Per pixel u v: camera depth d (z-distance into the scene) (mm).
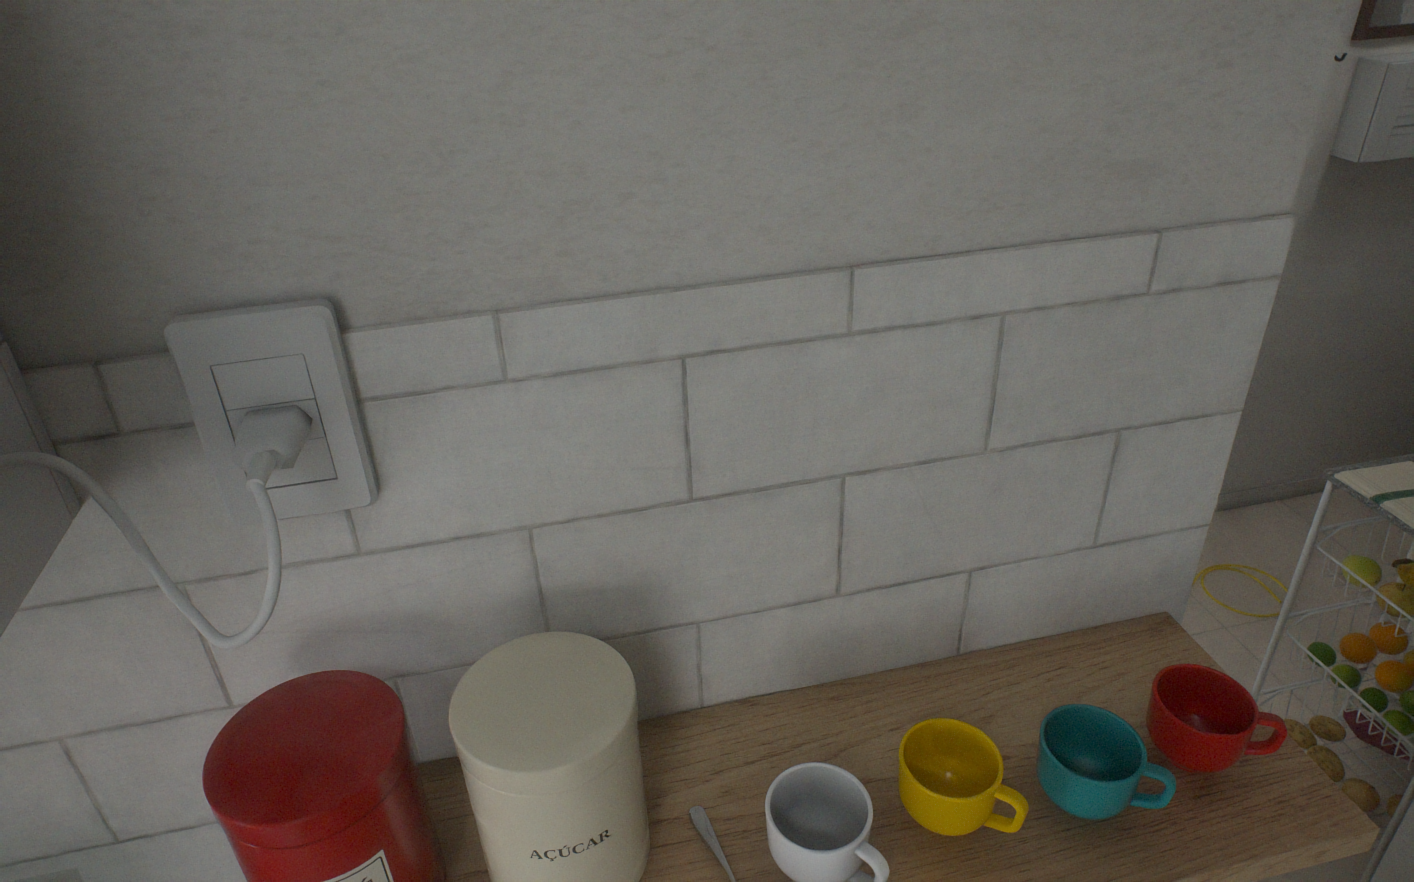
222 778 459
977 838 561
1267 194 570
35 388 454
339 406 479
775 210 504
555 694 497
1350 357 2938
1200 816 567
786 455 573
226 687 564
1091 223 552
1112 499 655
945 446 598
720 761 619
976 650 699
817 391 556
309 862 453
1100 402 609
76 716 550
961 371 572
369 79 429
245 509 495
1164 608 725
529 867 497
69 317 449
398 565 549
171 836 612
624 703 493
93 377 457
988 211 533
